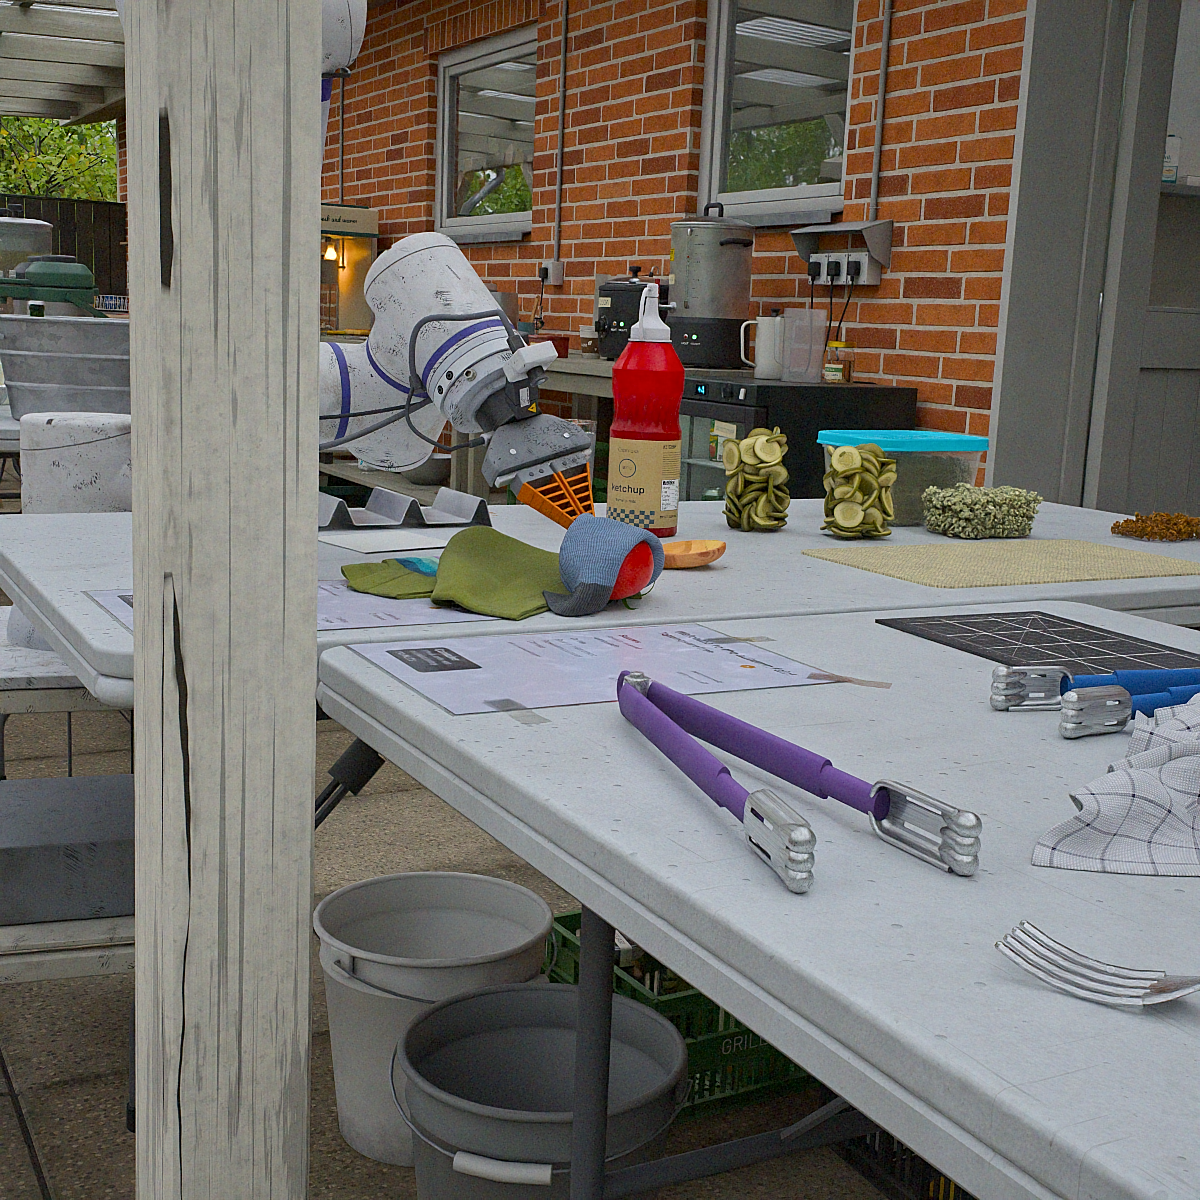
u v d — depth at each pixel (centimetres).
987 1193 52.0
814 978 60.1
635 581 132.0
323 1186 178.5
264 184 92.2
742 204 487.3
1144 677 105.4
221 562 94.8
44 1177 179.3
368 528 177.0
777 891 68.5
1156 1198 45.8
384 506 182.7
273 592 96.7
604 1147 112.5
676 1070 151.8
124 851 195.4
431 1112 148.2
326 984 185.3
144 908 102.8
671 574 153.8
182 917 97.6
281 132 92.2
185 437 92.5
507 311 571.6
